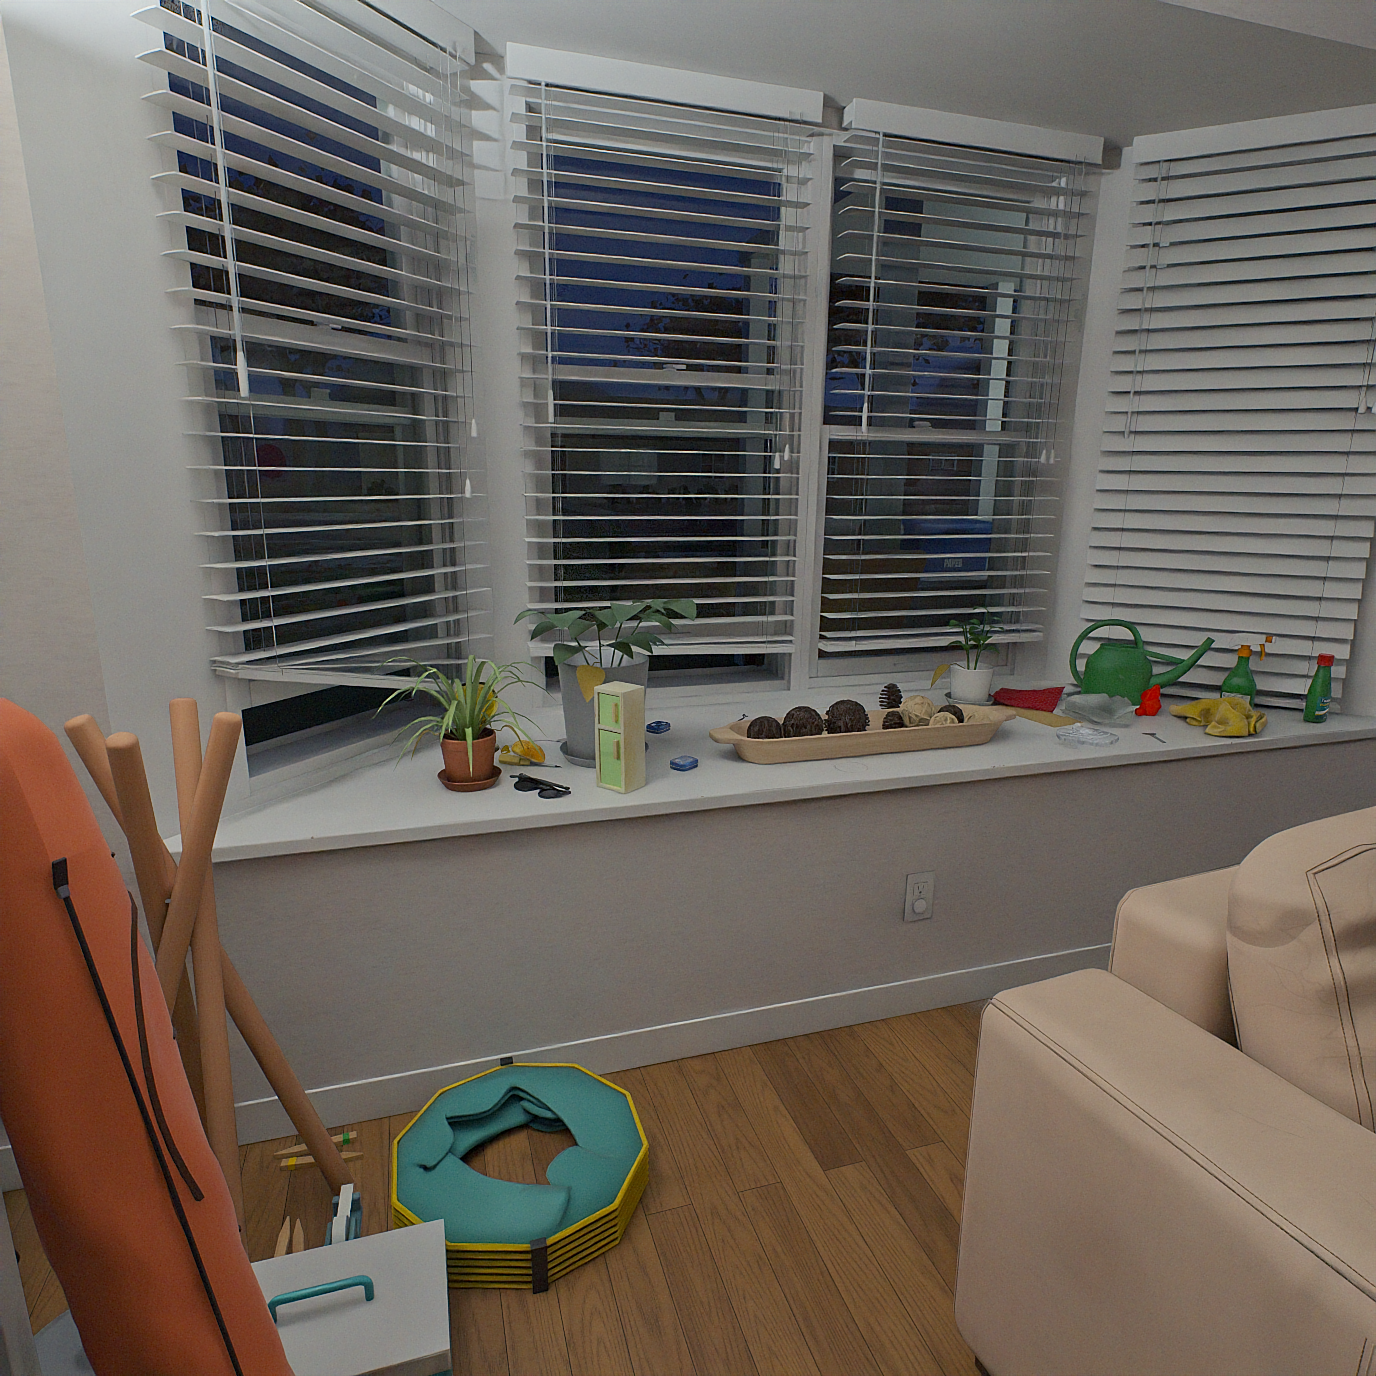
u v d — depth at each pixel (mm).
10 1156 1492
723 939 1844
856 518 2360
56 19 1212
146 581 1416
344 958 1601
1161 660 2554
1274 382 2301
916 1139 1656
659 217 2081
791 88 2039
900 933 1986
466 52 1782
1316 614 2362
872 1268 1385
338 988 1610
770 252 2176
